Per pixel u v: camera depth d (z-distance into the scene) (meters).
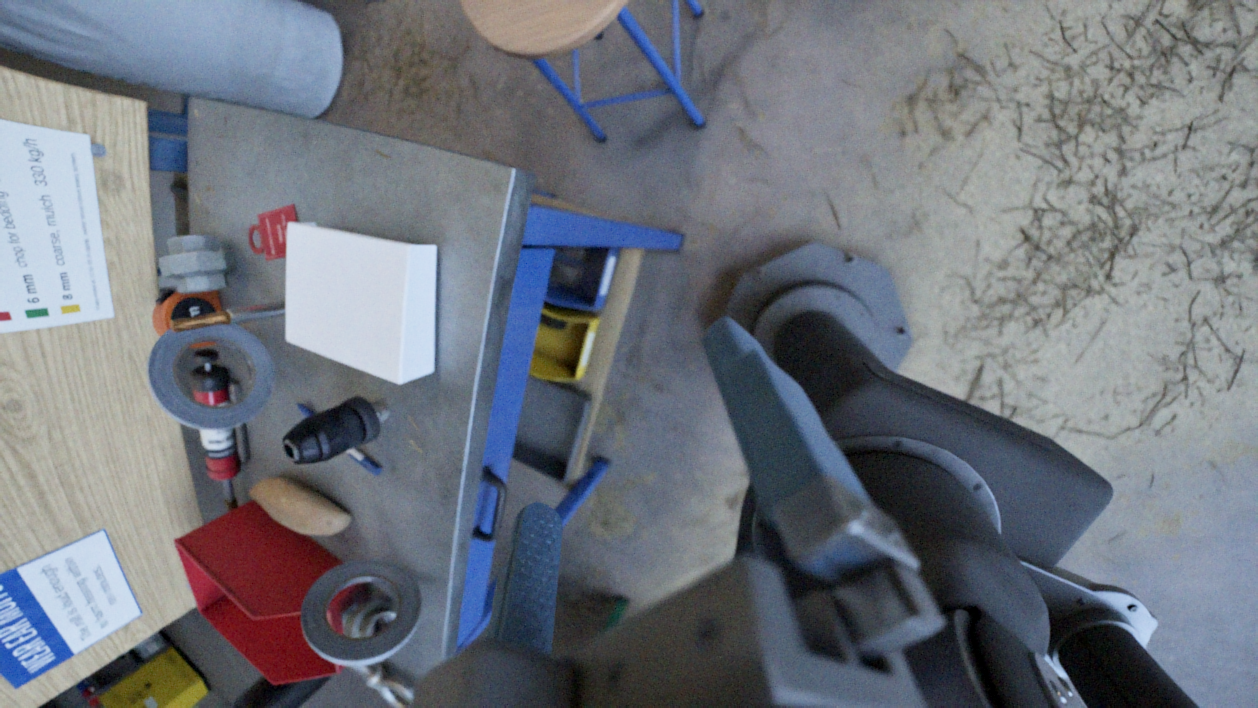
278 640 0.528
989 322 0.904
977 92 0.783
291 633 0.544
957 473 0.254
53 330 0.349
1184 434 0.808
